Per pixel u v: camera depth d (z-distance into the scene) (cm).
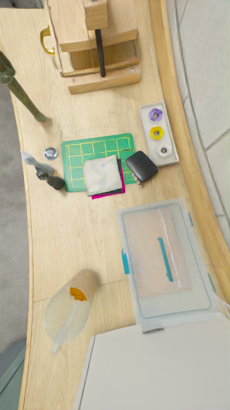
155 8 53.4
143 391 26.5
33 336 40.2
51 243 44.3
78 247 43.9
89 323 40.3
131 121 51.6
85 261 43.1
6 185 142.6
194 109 39.7
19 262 129.3
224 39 30.9
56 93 54.0
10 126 154.0
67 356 39.3
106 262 42.9
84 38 44.7
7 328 121.3
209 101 34.6
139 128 51.1
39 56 56.3
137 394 26.3
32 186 47.8
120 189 45.2
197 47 37.4
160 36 51.1
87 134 51.0
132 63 51.1
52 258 43.4
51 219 45.6
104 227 44.8
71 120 52.1
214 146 34.5
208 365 28.5
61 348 39.6
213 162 35.6
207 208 38.5
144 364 29.7
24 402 38.6
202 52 36.0
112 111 52.5
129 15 45.5
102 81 51.3
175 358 29.8
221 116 31.9
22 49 56.7
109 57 51.3
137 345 33.3
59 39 44.7
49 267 43.0
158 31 52.2
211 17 33.8
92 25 40.0
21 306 123.3
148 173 43.3
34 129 51.6
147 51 56.2
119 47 51.8
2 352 119.0
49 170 46.2
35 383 38.8
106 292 41.5
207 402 24.7
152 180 47.4
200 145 39.2
